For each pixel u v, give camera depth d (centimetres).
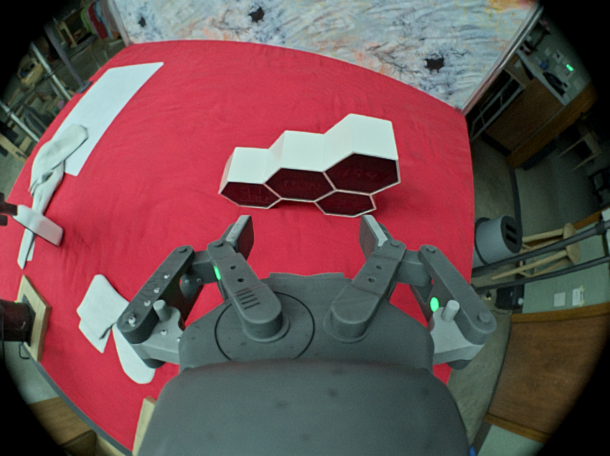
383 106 44.9
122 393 22.4
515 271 98.1
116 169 35.2
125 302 26.8
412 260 10.2
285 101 42.9
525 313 95.6
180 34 51.1
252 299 6.4
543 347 70.0
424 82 46.8
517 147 141.5
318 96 44.1
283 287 8.2
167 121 39.6
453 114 47.7
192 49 50.4
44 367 19.6
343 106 43.6
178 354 5.9
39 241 28.3
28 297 22.4
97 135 38.0
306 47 49.9
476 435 78.0
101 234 30.7
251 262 31.7
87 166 35.1
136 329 5.7
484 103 155.5
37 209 29.5
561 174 174.3
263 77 45.5
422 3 27.9
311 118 41.6
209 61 47.7
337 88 45.7
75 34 190.5
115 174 34.8
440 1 25.5
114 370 23.5
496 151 159.3
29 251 26.8
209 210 33.8
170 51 50.4
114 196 33.3
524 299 102.2
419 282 10.3
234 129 39.5
